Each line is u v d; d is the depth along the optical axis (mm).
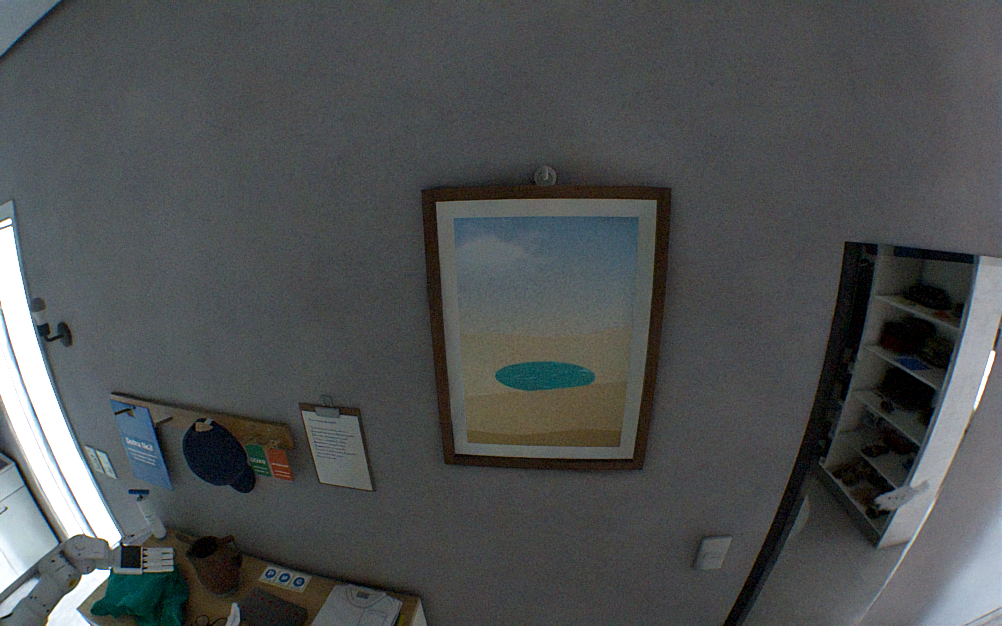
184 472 1010
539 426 777
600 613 950
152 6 617
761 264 646
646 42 567
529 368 742
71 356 970
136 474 1010
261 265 766
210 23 625
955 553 782
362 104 652
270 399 862
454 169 669
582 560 889
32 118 737
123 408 951
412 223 705
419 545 937
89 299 880
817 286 640
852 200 584
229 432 864
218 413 900
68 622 1139
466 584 964
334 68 637
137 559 734
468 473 845
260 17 616
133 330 878
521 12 577
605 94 603
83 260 844
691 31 549
